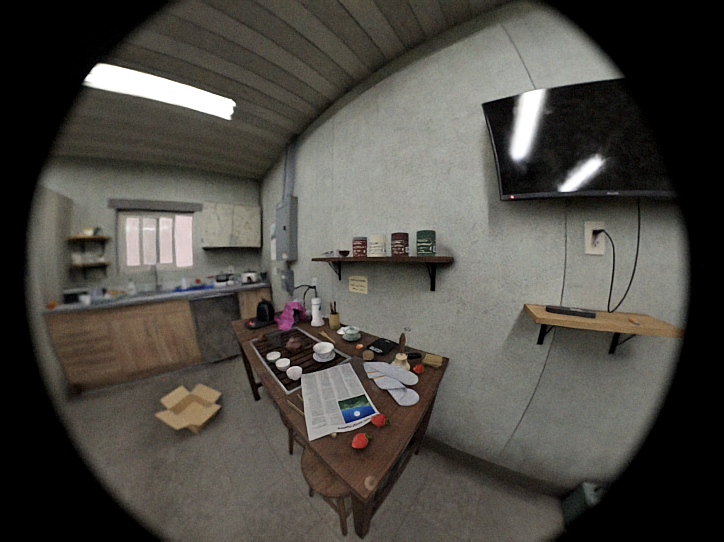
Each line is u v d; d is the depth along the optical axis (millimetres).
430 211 675
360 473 222
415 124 647
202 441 601
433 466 588
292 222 1414
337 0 288
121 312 779
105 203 781
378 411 396
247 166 1808
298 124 1229
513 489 333
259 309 1008
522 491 304
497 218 497
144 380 873
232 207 1795
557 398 335
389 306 866
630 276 193
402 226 776
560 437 289
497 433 476
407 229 760
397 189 770
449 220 625
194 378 1142
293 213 1412
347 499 452
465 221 581
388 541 260
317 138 1185
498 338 518
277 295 1936
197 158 1351
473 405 569
